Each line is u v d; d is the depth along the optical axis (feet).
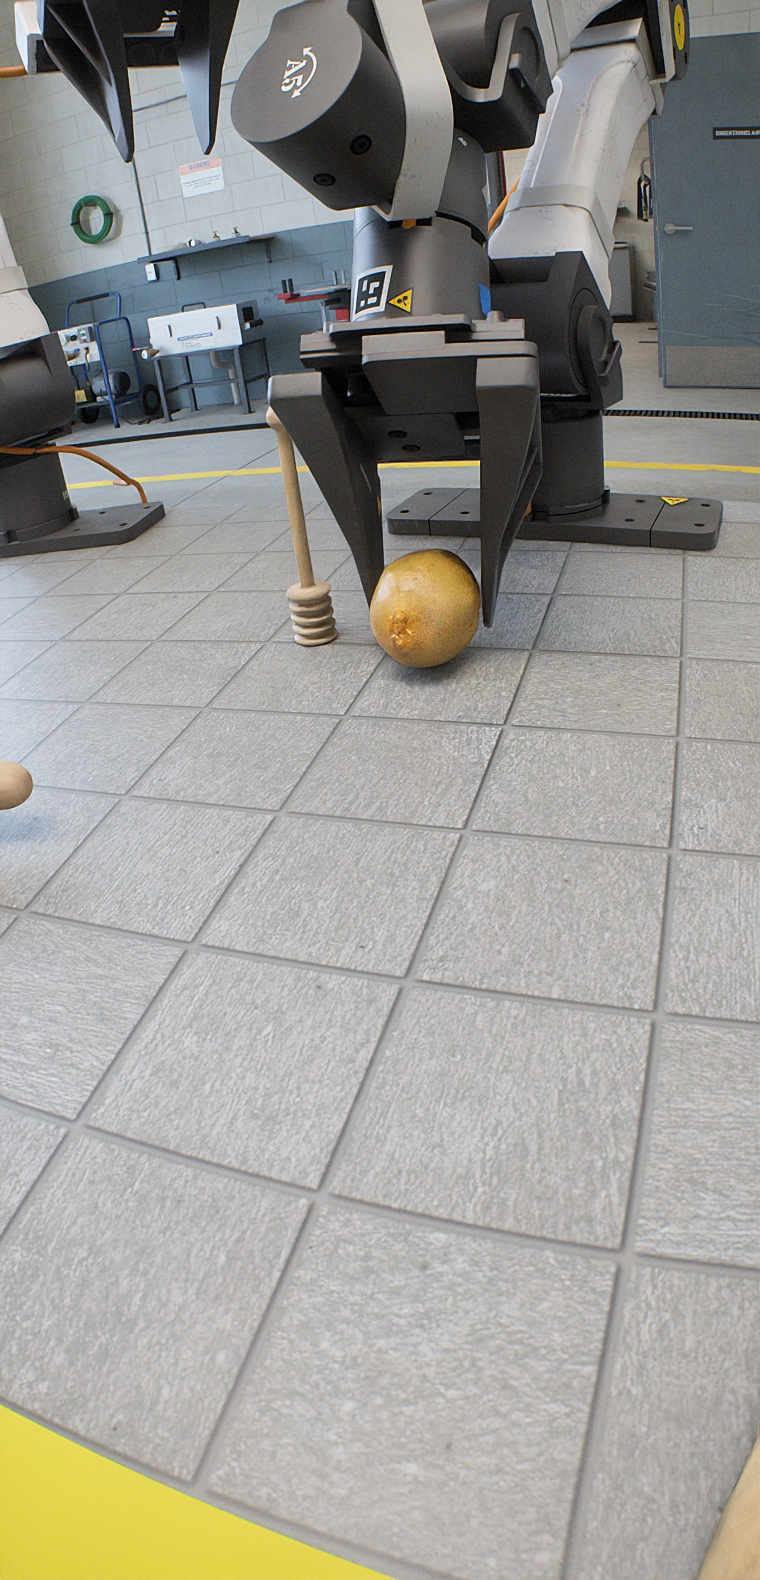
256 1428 0.424
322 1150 0.587
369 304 0.997
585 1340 0.449
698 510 1.559
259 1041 0.678
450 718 1.069
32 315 1.737
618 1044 0.633
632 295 28.402
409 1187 0.554
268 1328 0.477
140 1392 0.445
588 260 1.318
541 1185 0.543
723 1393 0.407
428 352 0.897
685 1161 0.540
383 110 0.812
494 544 1.097
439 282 0.973
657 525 1.502
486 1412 0.420
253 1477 0.400
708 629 1.201
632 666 1.131
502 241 1.379
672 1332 0.443
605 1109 0.586
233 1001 0.718
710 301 14.954
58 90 16.663
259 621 1.407
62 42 1.056
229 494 12.025
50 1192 0.571
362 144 0.833
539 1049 0.640
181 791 1.002
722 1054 0.609
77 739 1.144
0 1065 0.677
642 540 1.502
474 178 0.997
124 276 19.123
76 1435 0.423
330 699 1.148
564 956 0.717
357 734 1.063
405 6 0.805
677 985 0.673
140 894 0.852
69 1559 0.368
